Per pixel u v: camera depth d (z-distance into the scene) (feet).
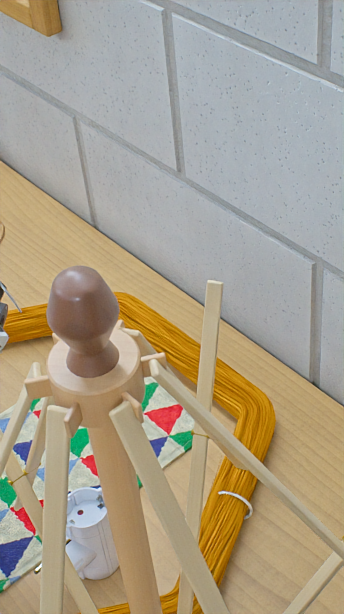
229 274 3.445
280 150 2.824
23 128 4.220
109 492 1.519
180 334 3.434
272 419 3.141
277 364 3.447
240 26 2.676
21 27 3.738
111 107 3.496
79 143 3.874
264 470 1.565
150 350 1.464
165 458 3.160
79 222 4.183
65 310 1.224
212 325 2.004
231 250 3.346
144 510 3.030
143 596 1.745
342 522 2.932
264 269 3.238
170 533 1.359
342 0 2.319
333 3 2.348
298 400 3.311
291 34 2.526
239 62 2.764
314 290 3.079
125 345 1.352
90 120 3.700
